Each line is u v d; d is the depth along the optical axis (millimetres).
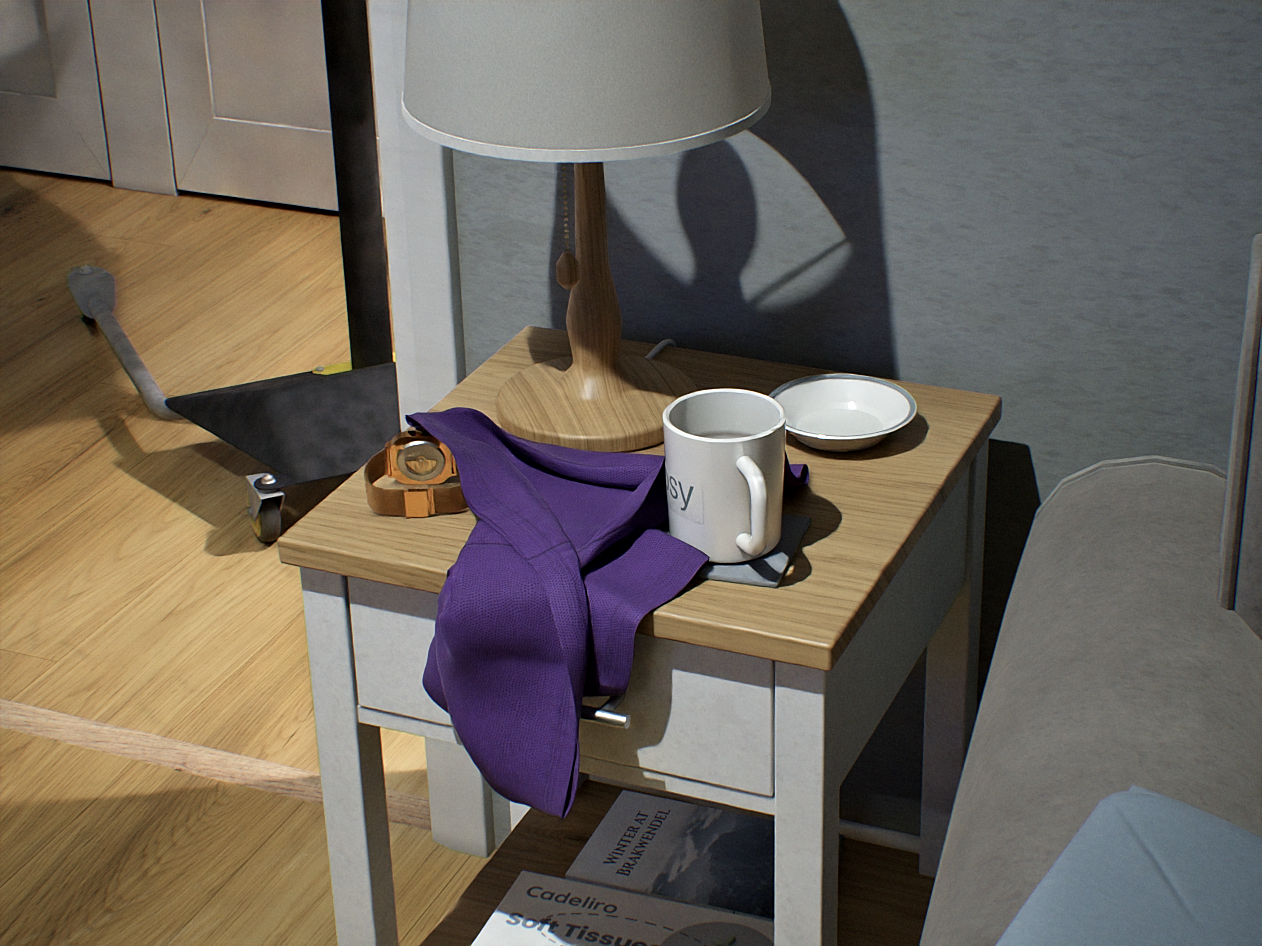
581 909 1818
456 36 1547
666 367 1795
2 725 2438
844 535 1585
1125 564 1430
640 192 1869
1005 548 1873
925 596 1709
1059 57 1687
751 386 1802
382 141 1930
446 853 2223
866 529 1592
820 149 1791
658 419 1714
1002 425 1829
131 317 3408
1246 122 1653
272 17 3649
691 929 1793
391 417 2800
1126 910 1084
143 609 2649
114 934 2124
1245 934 1088
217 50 3716
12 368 3255
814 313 1853
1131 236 1722
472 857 2216
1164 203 1701
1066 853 1123
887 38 1732
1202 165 1678
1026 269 1766
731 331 1889
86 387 3193
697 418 1568
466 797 2191
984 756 1307
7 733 2427
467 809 2197
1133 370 1766
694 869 1927
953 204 1767
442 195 1923
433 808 2221
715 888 1904
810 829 1539
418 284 1969
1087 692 1305
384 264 2900
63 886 2190
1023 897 1147
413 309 1982
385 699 1642
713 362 1844
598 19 1513
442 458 1652
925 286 1805
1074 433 1807
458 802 2198
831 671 1495
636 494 1560
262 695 2481
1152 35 1653
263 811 2291
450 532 1602
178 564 2741
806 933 1578
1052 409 1806
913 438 1715
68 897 2175
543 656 1524
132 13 3743
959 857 1226
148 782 2340
